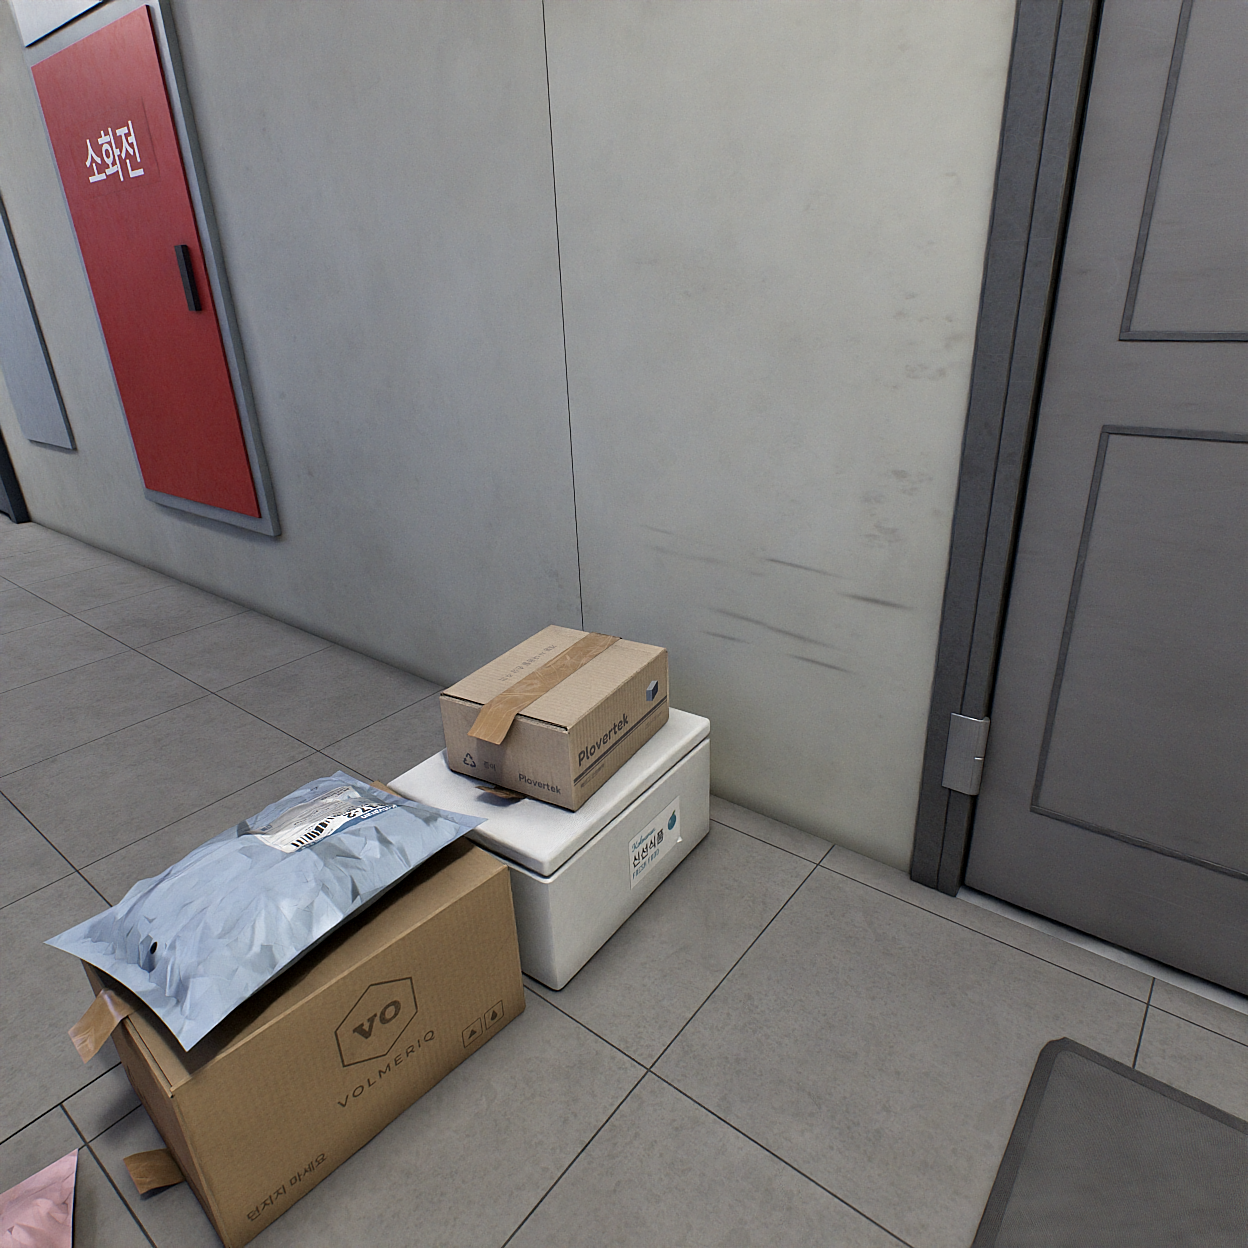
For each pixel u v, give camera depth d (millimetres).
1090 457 811
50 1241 684
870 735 1074
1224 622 786
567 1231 707
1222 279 704
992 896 1058
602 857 959
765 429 1023
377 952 738
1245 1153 740
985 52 752
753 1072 841
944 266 833
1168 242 718
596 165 1051
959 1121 784
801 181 895
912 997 920
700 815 1162
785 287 946
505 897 851
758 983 947
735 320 1000
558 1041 885
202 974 644
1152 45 683
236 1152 675
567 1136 786
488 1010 874
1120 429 786
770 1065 847
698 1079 836
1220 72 662
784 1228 702
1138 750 874
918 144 812
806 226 908
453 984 823
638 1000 931
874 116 828
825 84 847
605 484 1222
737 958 983
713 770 1277
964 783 995
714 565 1143
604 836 953
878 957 975
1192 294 720
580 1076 845
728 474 1079
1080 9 691
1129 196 725
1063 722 915
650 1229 705
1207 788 844
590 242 1096
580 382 1187
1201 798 850
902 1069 837
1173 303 730
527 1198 734
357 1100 763
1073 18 696
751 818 1236
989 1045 859
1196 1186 716
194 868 750
